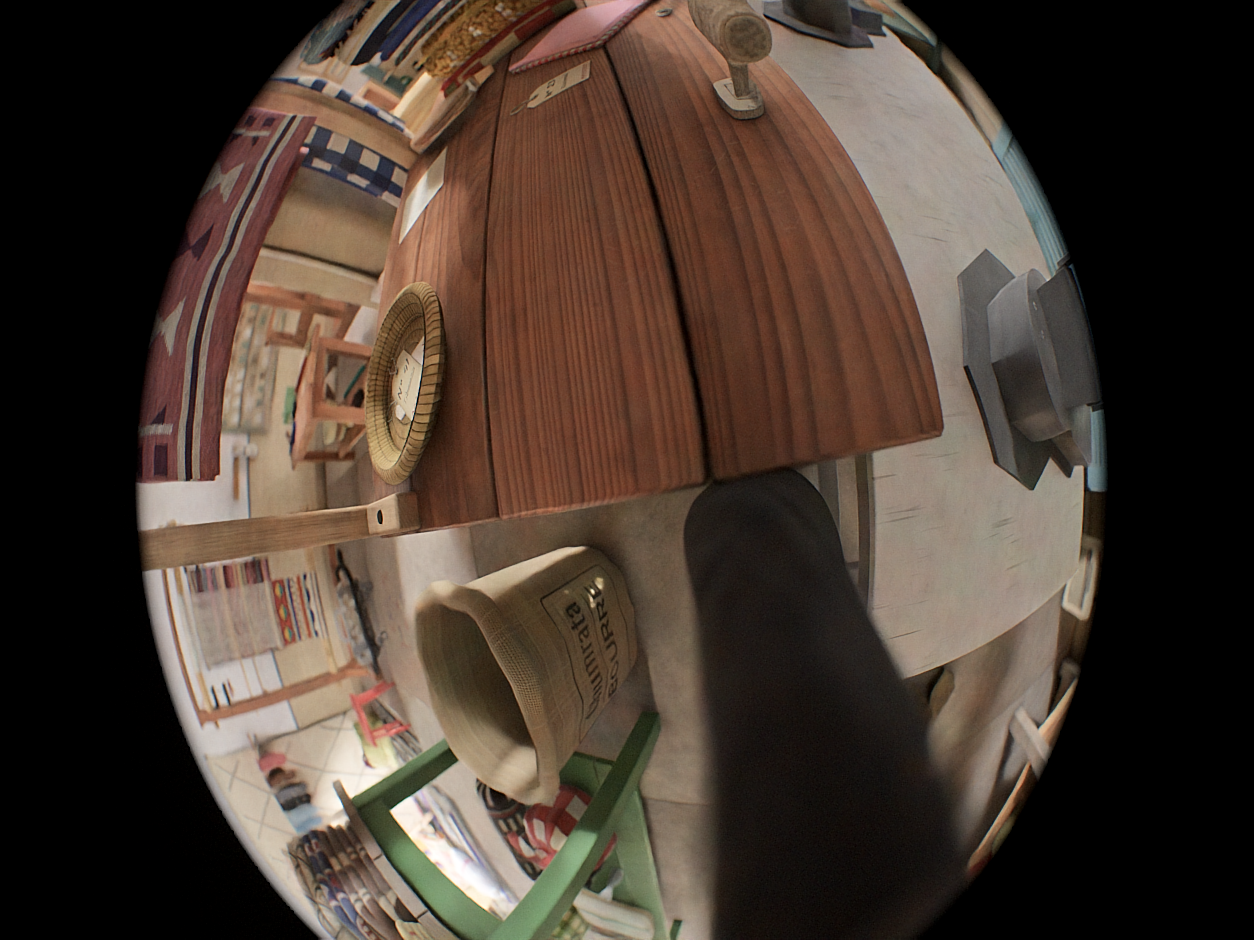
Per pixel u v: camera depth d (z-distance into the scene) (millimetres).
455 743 444
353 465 1544
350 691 1808
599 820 401
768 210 128
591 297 174
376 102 662
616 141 163
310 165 166
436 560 1079
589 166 173
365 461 1421
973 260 103
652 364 161
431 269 254
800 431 131
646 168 169
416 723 1386
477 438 217
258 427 1252
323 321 1917
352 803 266
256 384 1197
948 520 152
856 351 116
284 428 1562
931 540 161
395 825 295
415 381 241
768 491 92
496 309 208
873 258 105
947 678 359
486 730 513
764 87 113
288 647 1301
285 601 1139
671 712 701
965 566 140
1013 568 102
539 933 171
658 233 157
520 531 874
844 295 116
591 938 969
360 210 355
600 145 168
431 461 246
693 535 101
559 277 184
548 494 191
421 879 200
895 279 101
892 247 98
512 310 201
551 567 569
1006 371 91
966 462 141
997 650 277
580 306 178
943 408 152
